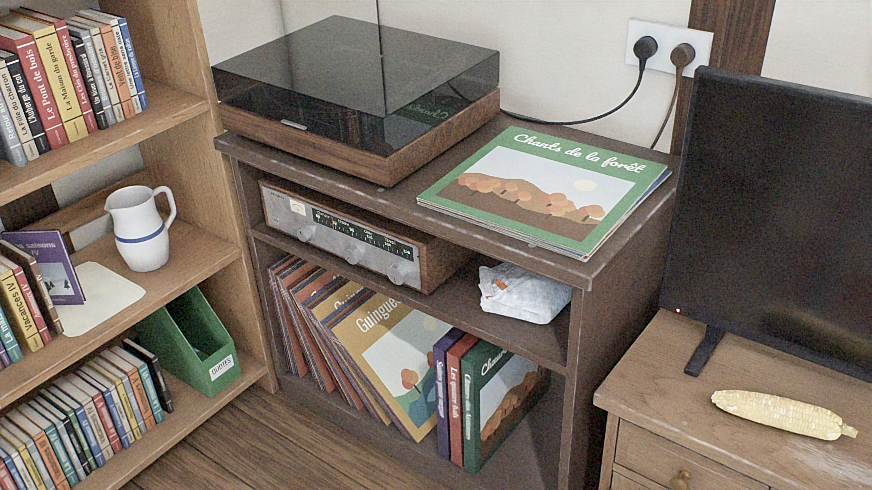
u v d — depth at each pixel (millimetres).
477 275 1518
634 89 1485
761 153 1114
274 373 1965
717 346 1338
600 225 1231
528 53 1631
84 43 1363
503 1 1607
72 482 1645
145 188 1647
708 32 1381
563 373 1311
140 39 1575
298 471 1784
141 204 1586
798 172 1096
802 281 1173
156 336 1863
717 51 1390
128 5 1543
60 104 1360
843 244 1109
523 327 1388
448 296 1468
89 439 1639
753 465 1133
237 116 1518
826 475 1112
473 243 1261
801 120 1059
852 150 1039
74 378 1670
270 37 2023
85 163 1363
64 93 1360
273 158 1491
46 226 1657
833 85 1302
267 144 1505
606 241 1222
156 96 1553
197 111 1521
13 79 1286
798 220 1130
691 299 1307
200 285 1939
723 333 1351
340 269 1557
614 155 1416
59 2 1556
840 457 1137
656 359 1318
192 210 1782
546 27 1576
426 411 1773
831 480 1104
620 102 1557
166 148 1719
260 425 1903
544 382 1816
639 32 1450
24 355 1465
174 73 1560
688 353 1327
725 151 1145
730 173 1157
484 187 1341
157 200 1860
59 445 1589
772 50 1334
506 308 1398
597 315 1284
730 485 1202
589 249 1179
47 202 1668
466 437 1607
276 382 1983
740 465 1146
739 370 1289
